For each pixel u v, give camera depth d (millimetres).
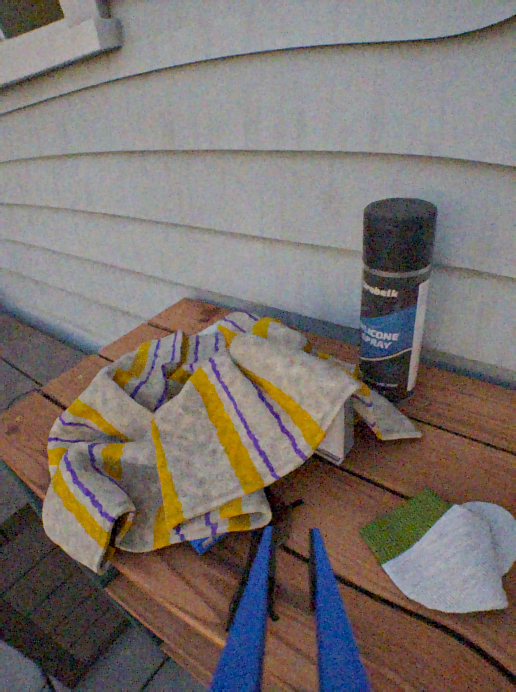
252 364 402
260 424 377
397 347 425
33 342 1159
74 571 839
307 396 361
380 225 362
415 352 436
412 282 383
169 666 944
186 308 716
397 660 258
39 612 778
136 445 397
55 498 375
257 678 105
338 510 371
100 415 425
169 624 633
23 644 766
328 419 343
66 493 366
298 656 270
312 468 411
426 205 372
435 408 458
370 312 417
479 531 312
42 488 426
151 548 350
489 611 274
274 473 356
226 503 345
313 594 153
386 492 379
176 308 720
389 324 411
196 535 340
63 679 886
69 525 359
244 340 413
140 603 668
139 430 423
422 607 287
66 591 830
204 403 403
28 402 550
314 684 252
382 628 279
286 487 397
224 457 375
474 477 378
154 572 340
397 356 431
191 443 390
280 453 362
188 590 324
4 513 680
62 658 864
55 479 383
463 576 284
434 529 324
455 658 255
